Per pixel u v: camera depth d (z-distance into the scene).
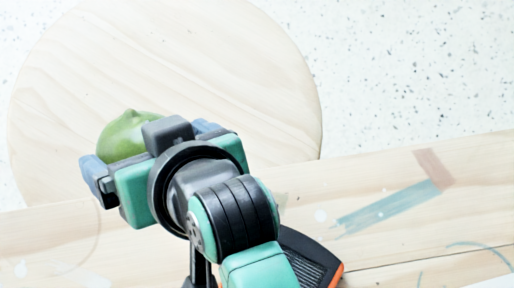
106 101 1.508
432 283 1.155
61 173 1.484
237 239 0.812
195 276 0.907
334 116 1.986
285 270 0.808
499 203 1.173
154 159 0.912
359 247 1.161
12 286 1.148
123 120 0.994
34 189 1.479
